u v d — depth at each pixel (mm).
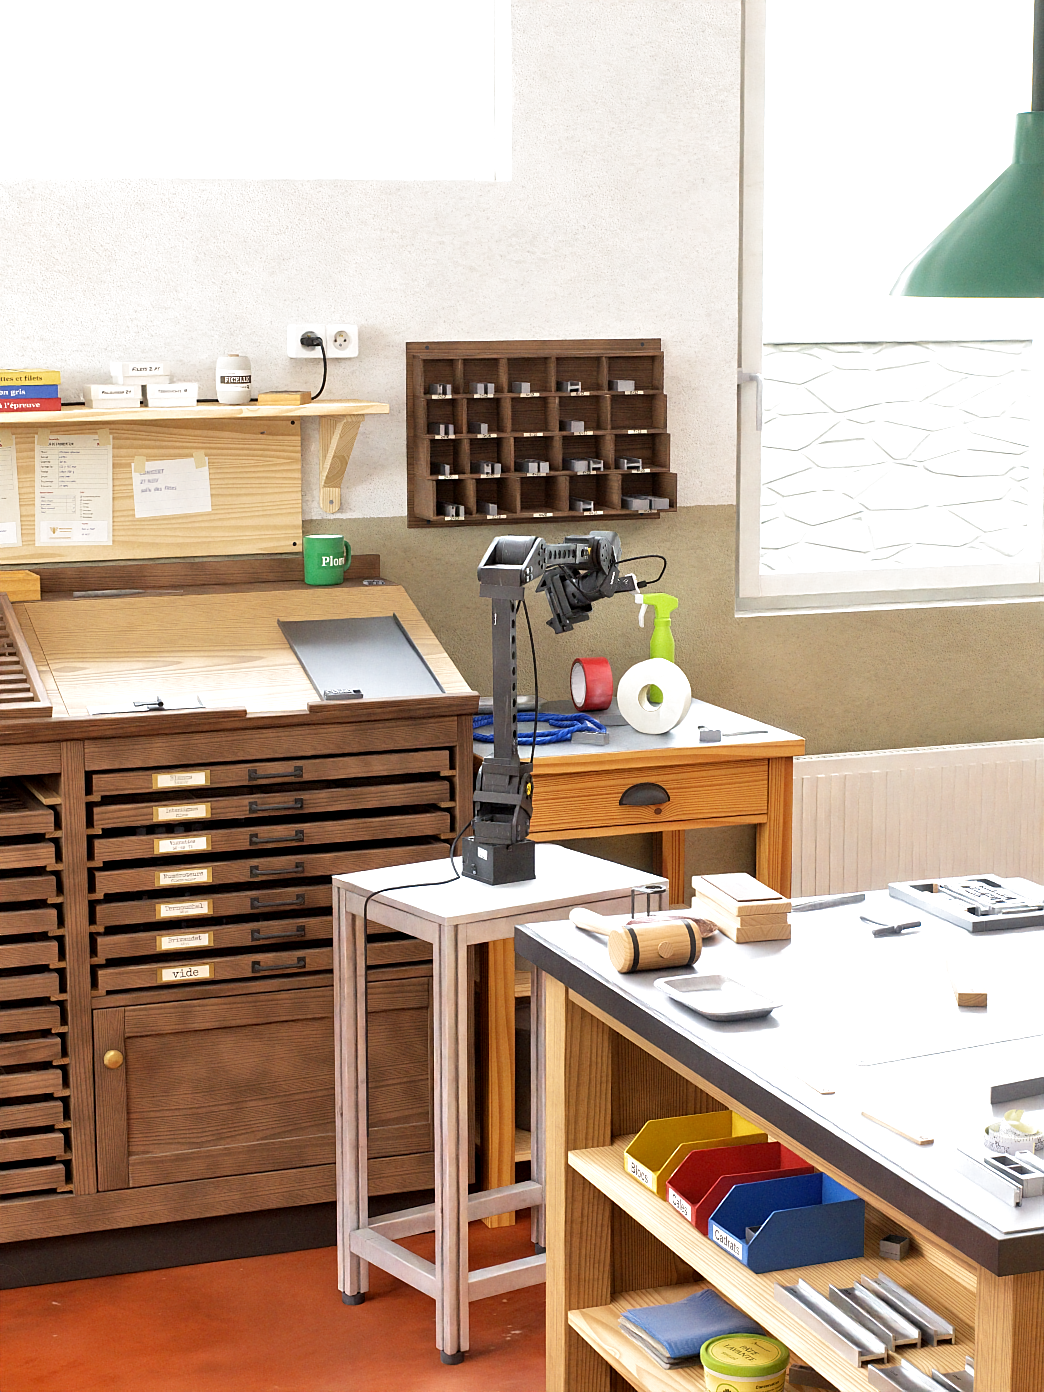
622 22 5459
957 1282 3248
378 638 5088
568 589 5106
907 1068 3085
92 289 5167
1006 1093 2962
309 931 4894
